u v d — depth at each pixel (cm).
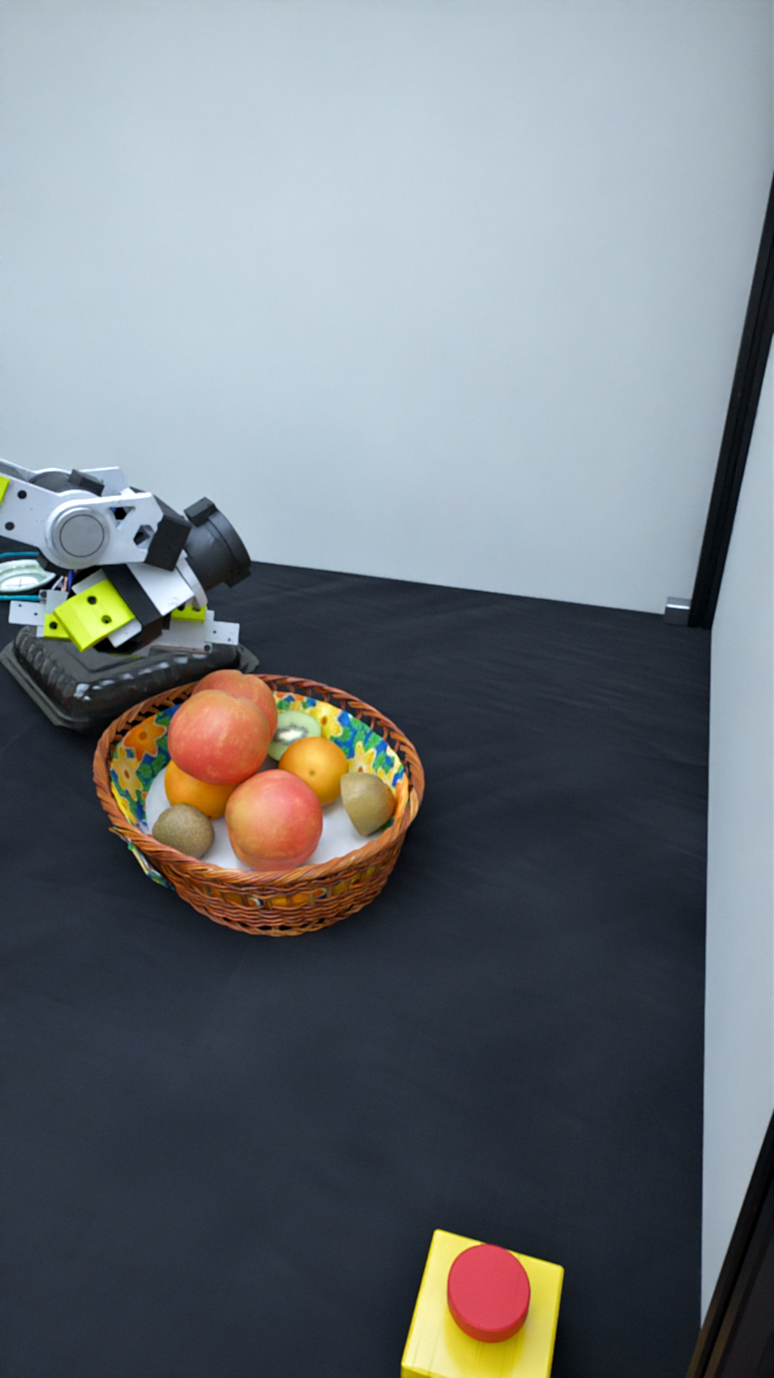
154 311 125.3
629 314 109.4
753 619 79.2
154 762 92.5
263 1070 66.0
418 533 130.2
